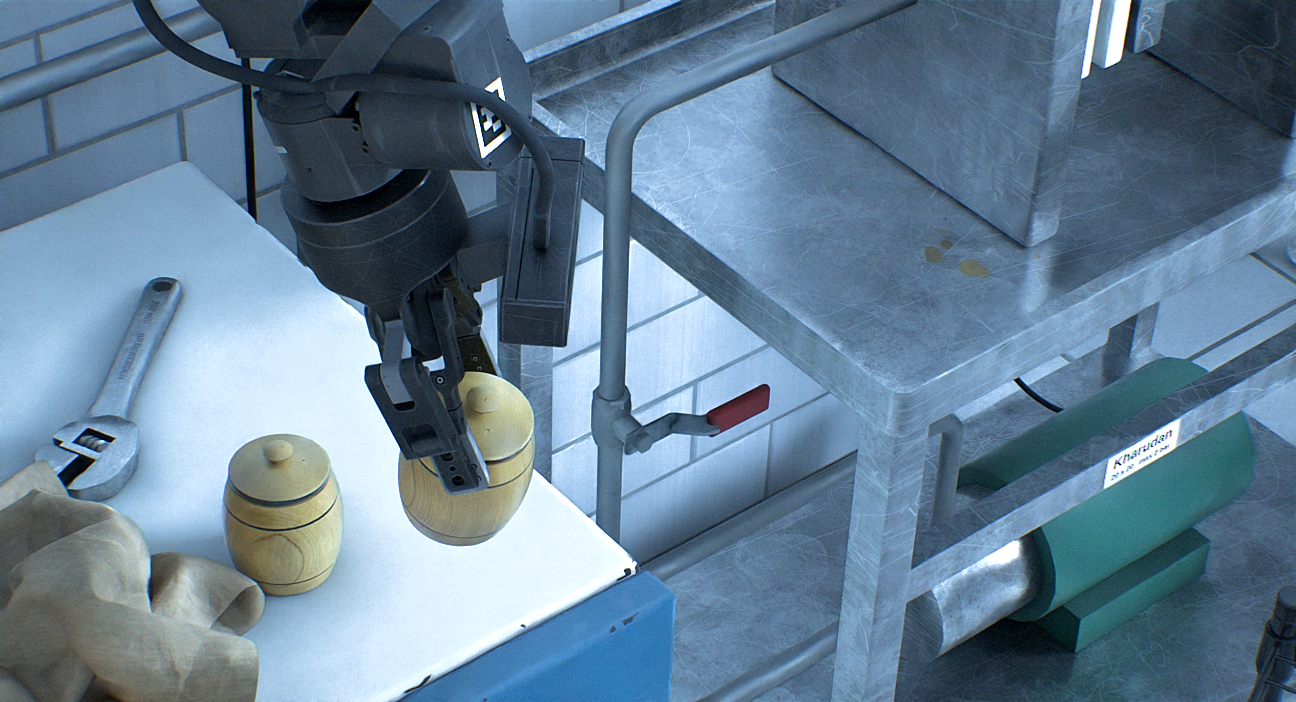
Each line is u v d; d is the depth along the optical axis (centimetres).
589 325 231.5
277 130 115.6
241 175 196.2
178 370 160.8
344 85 111.6
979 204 176.9
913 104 178.4
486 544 150.0
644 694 150.6
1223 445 224.5
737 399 177.5
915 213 177.7
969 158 175.9
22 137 181.5
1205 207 179.4
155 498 152.0
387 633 144.4
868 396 160.7
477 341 130.3
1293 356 191.7
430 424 120.8
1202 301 290.7
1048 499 179.5
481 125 112.0
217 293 166.7
